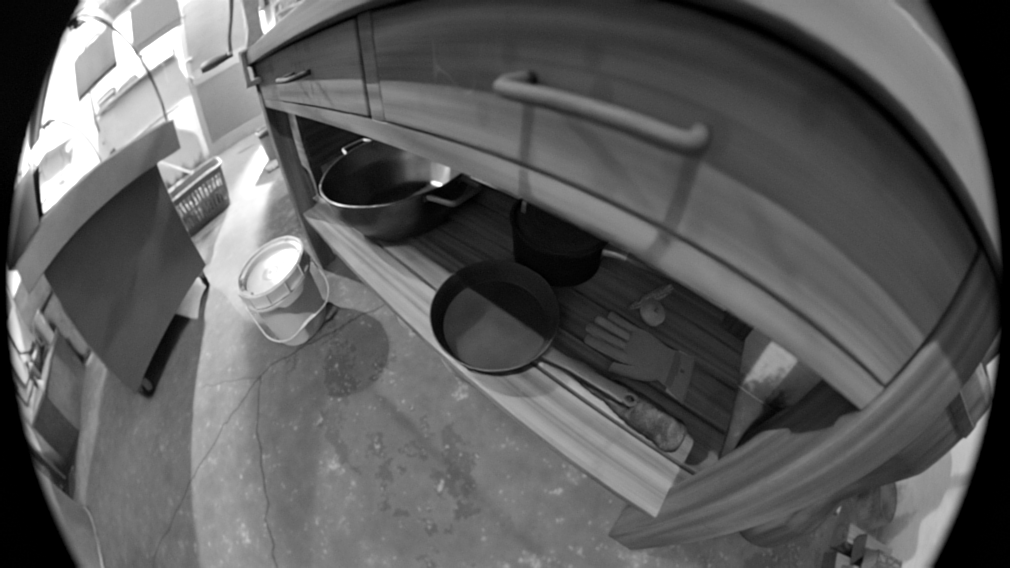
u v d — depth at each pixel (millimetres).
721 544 471
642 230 167
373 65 243
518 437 706
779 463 167
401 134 274
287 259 802
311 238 995
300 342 855
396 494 601
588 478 633
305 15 212
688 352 574
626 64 119
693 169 126
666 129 96
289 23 243
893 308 63
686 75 103
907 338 56
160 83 1413
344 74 280
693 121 113
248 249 1196
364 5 162
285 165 793
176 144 603
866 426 86
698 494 290
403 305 659
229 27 394
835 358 103
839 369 102
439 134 236
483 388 535
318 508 549
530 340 596
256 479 559
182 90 1744
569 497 606
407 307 655
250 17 411
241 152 2324
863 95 52
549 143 176
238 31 1917
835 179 73
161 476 443
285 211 1402
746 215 117
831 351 104
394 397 767
